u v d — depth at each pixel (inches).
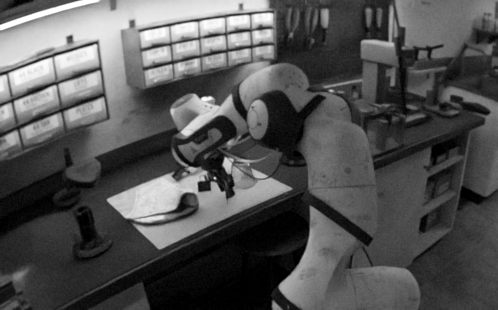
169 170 58.95
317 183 25.93
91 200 53.20
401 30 64.55
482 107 90.99
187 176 56.97
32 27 41.38
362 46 70.90
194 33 52.63
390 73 95.46
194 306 67.57
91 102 47.02
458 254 100.29
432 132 70.84
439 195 92.44
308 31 70.81
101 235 44.75
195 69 55.05
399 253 84.45
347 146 24.89
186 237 45.43
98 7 46.33
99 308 42.55
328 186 25.46
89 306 39.13
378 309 26.97
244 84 31.24
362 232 25.74
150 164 61.07
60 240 45.94
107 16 48.06
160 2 52.12
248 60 61.11
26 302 36.66
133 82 53.96
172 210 47.43
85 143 56.43
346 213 25.52
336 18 74.72
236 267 92.03
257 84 29.67
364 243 26.31
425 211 87.28
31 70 39.13
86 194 54.70
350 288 26.95
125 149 60.91
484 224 111.17
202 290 88.25
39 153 51.88
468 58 115.87
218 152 43.33
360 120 29.23
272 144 26.80
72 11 44.08
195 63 55.44
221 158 46.55
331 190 25.44
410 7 87.85
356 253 30.13
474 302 86.80
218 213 48.99
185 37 52.10
